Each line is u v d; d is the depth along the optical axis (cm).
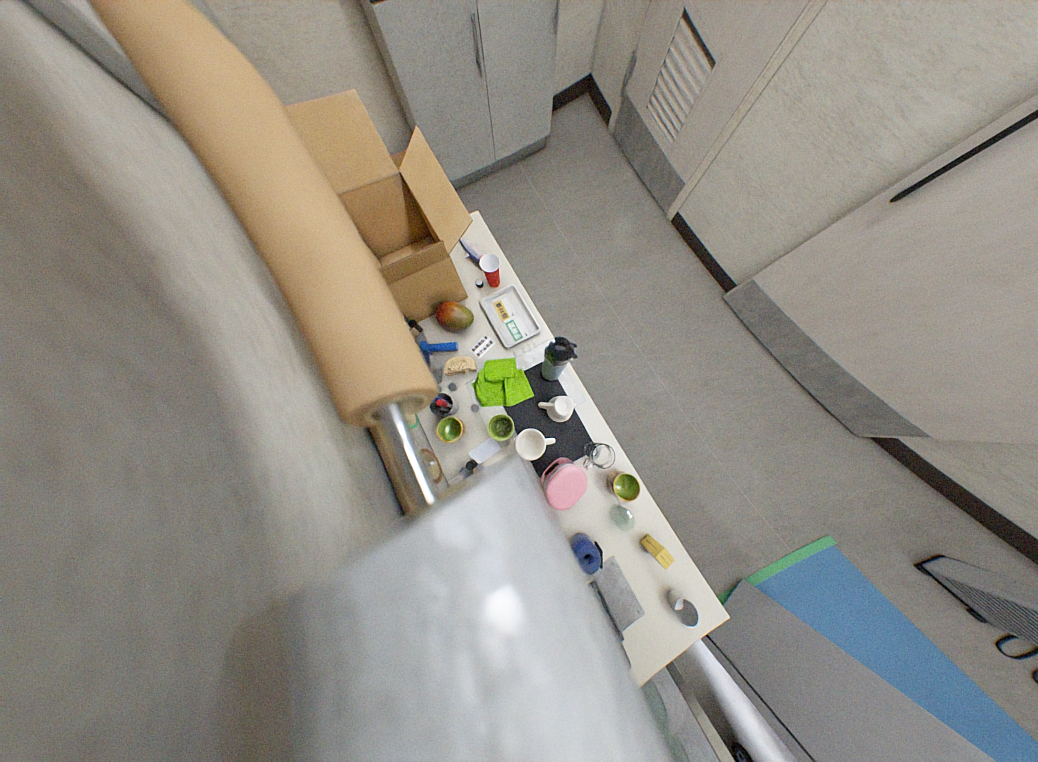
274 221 28.3
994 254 110.1
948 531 153.3
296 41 143.4
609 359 171.2
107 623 21.6
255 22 137.9
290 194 29.9
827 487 155.9
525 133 187.3
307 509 34.3
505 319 89.3
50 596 20.8
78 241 32.8
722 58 144.7
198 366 33.1
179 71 31.1
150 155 49.0
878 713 100.4
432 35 137.2
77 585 21.5
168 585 23.7
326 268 28.0
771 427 162.6
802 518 152.2
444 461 79.1
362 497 43.4
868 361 140.9
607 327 176.3
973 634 145.2
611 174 203.5
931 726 95.9
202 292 39.4
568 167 204.6
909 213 116.0
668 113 170.9
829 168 128.6
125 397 27.3
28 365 25.1
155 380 29.4
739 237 162.4
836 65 121.4
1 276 27.4
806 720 106.1
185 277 38.9
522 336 88.0
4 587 20.2
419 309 83.4
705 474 155.9
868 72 117.1
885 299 127.9
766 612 128.5
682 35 157.1
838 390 155.4
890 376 138.7
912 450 153.5
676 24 156.8
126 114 51.0
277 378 40.8
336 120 66.5
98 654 21.1
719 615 71.9
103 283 31.8
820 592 145.1
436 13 134.0
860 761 97.7
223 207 55.3
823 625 142.4
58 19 50.8
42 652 20.1
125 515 23.8
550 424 81.5
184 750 22.3
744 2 135.8
